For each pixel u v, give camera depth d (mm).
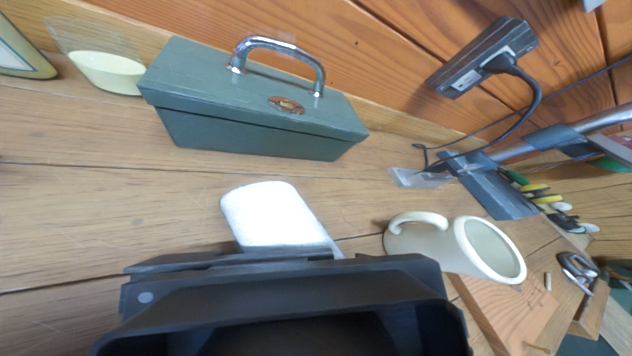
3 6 150
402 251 178
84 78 182
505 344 166
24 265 93
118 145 153
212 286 53
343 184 242
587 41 272
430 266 60
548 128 351
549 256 363
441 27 225
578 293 314
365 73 277
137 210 129
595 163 664
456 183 412
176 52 143
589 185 749
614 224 697
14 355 77
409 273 57
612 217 702
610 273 701
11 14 155
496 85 342
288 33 209
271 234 103
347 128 183
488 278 125
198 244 130
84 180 127
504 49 230
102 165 138
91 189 125
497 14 218
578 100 431
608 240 708
